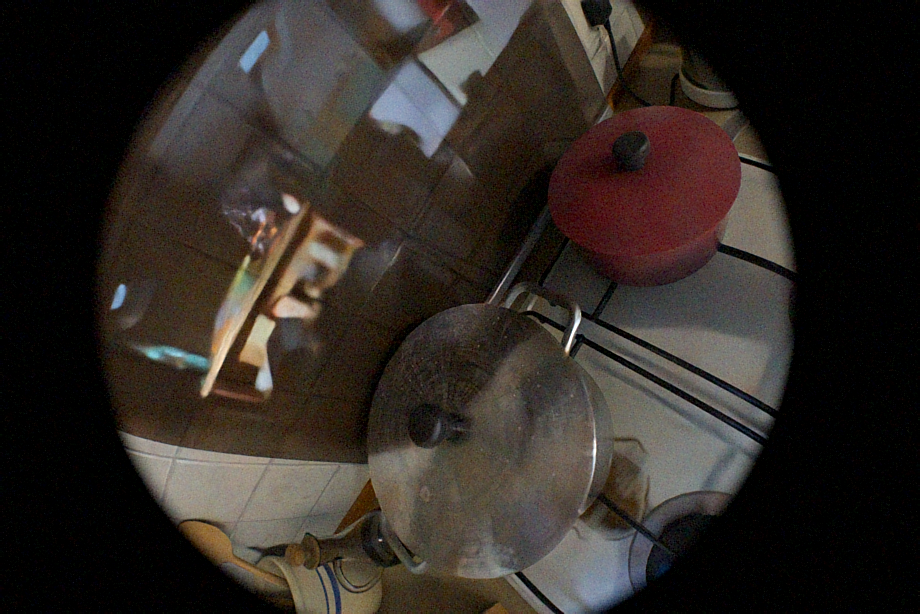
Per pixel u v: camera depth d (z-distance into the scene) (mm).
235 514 315
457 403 227
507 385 211
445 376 243
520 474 185
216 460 277
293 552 282
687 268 262
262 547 362
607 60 404
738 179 205
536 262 444
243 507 319
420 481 223
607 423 246
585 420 184
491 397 214
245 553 347
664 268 258
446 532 200
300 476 357
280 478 338
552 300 250
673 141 239
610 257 265
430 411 206
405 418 252
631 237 242
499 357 224
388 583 391
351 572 375
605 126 294
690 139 231
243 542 338
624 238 246
